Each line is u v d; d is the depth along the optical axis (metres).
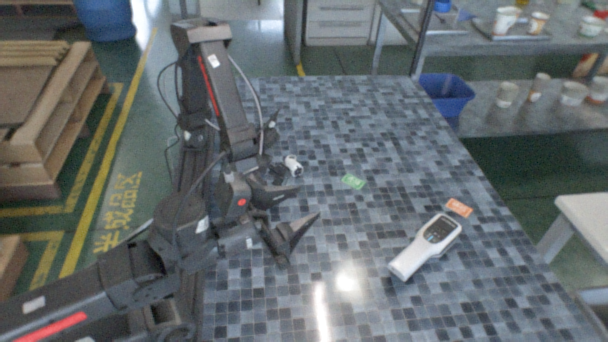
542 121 2.359
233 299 0.784
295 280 0.824
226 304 0.775
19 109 1.908
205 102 0.970
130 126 2.509
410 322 0.767
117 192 2.061
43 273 1.675
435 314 0.783
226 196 0.483
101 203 1.997
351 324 0.757
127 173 2.176
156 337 0.564
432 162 1.151
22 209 1.937
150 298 0.485
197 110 0.978
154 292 0.482
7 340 0.423
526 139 2.641
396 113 1.345
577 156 2.526
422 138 1.241
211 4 4.288
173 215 0.461
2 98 1.972
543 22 1.869
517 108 2.460
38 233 1.832
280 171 0.926
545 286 0.847
